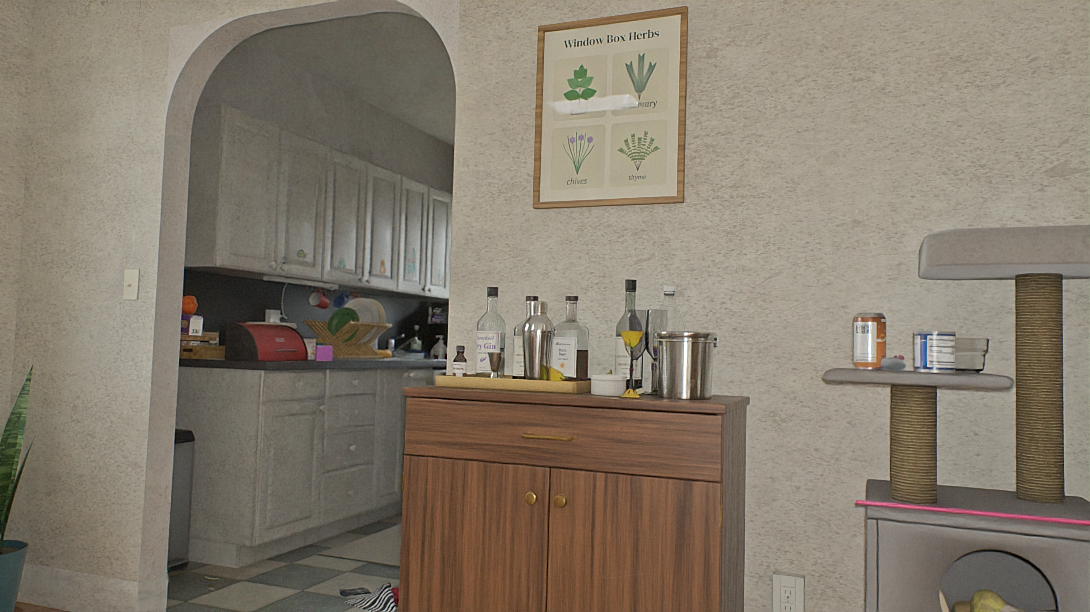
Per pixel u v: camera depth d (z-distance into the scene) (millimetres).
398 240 5123
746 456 2094
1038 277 1699
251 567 3563
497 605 1908
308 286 4781
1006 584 1801
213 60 2989
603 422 1839
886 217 2004
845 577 1988
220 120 3739
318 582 3367
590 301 2280
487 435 1946
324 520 3964
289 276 4183
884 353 1700
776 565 2050
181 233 3003
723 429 1757
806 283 2065
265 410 3569
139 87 2991
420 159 5984
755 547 2072
